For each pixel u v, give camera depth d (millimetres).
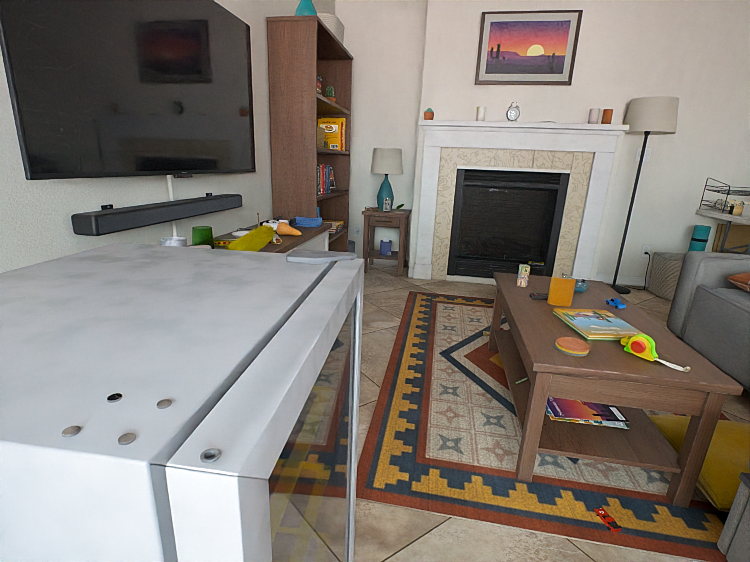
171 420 237
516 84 3133
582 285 1880
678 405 1149
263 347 360
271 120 2411
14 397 252
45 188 1103
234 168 1909
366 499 1213
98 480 211
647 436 1351
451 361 2094
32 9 934
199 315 395
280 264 598
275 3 2377
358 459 1384
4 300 413
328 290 487
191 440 221
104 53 1141
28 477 217
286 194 2521
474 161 3262
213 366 300
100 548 226
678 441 1378
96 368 290
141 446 215
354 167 3865
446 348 2241
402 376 1928
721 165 3280
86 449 211
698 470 1180
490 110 3242
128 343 331
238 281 508
